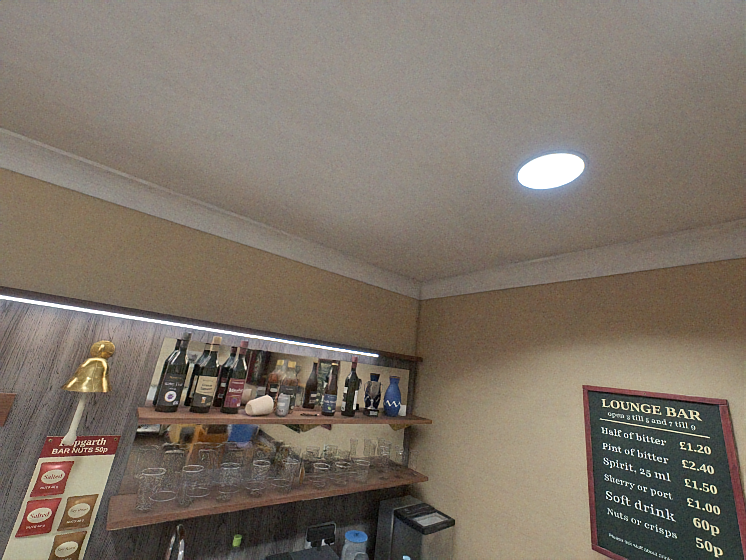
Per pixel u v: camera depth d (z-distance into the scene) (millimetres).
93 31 677
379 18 584
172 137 992
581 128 770
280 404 1377
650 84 643
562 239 1339
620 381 1271
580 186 984
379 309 2061
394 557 1517
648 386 1201
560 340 1487
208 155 1062
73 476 1078
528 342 1603
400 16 576
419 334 2219
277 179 1154
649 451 1145
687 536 1025
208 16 618
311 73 712
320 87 746
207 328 1348
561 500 1323
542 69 640
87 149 1114
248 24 623
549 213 1155
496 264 1710
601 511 1206
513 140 834
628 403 1226
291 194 1247
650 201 1015
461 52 626
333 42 638
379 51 644
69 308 1095
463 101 736
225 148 1014
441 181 1046
